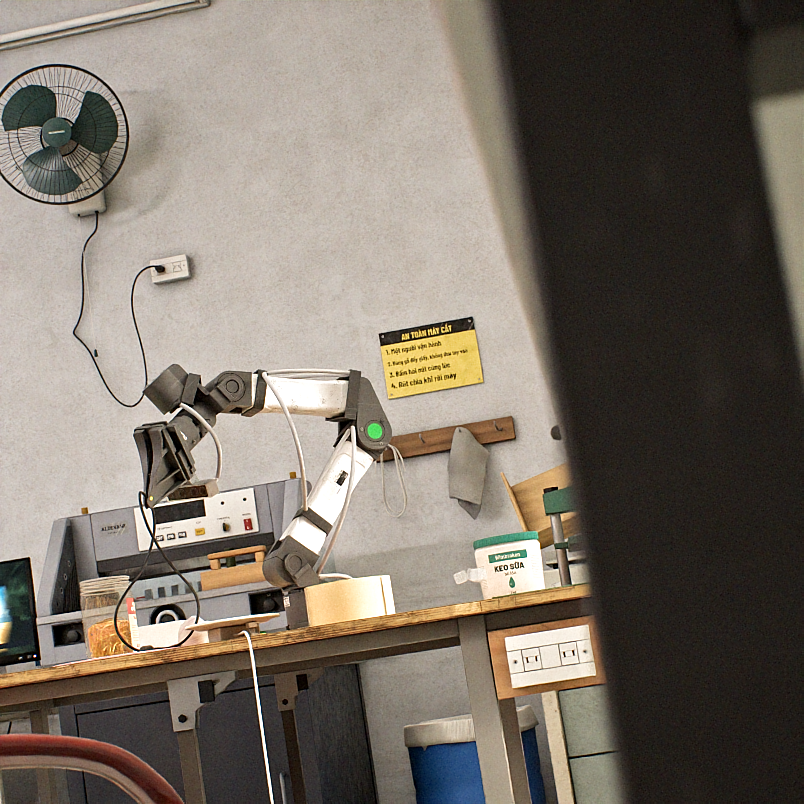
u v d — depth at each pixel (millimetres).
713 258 237
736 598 230
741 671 229
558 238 241
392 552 5134
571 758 4441
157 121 5447
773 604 229
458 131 5286
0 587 4915
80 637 4345
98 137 5247
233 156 5390
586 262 239
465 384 5166
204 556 4598
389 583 2474
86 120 5163
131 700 4291
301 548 2697
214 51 5451
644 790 228
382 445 2778
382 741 5059
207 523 4550
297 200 5336
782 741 227
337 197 5317
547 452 5103
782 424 233
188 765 2438
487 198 5241
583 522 234
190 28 5475
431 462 5154
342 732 4603
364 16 5388
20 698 2477
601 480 235
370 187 5305
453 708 5040
